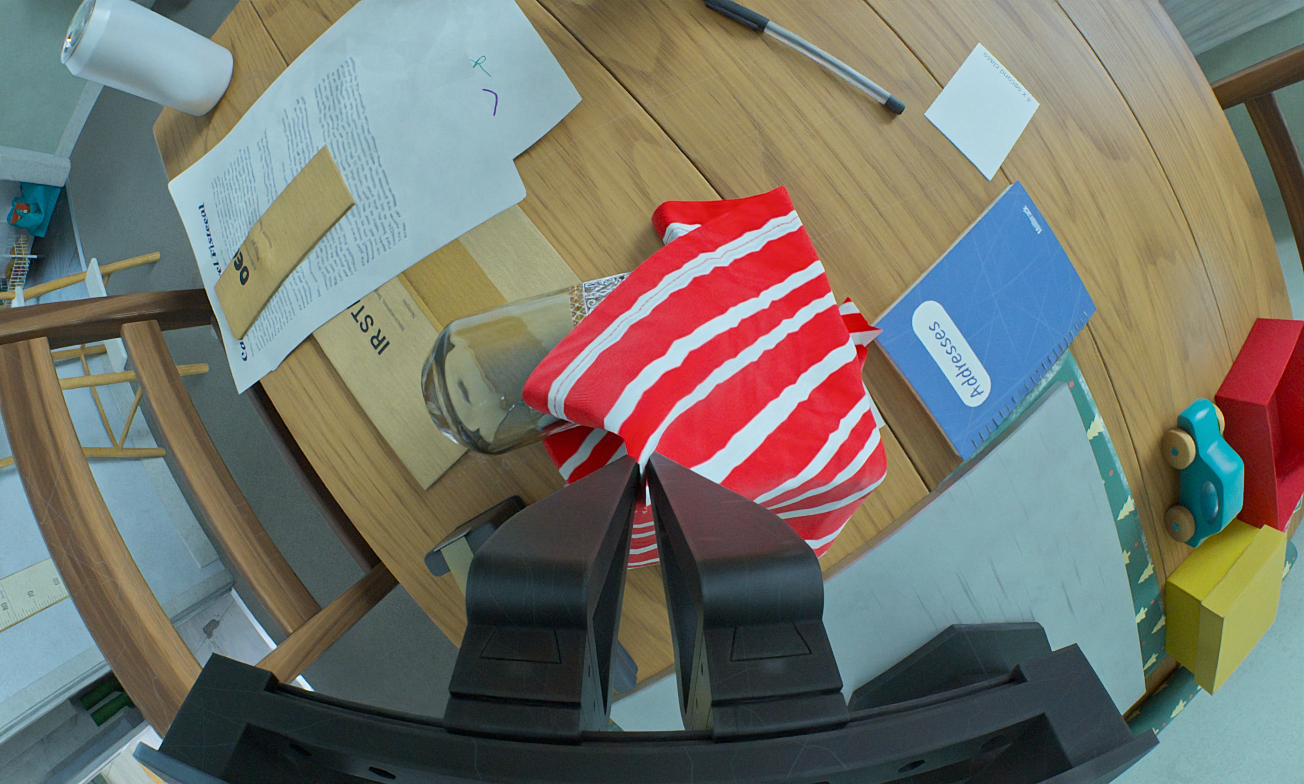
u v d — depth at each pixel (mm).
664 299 194
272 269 277
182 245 1085
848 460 219
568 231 272
